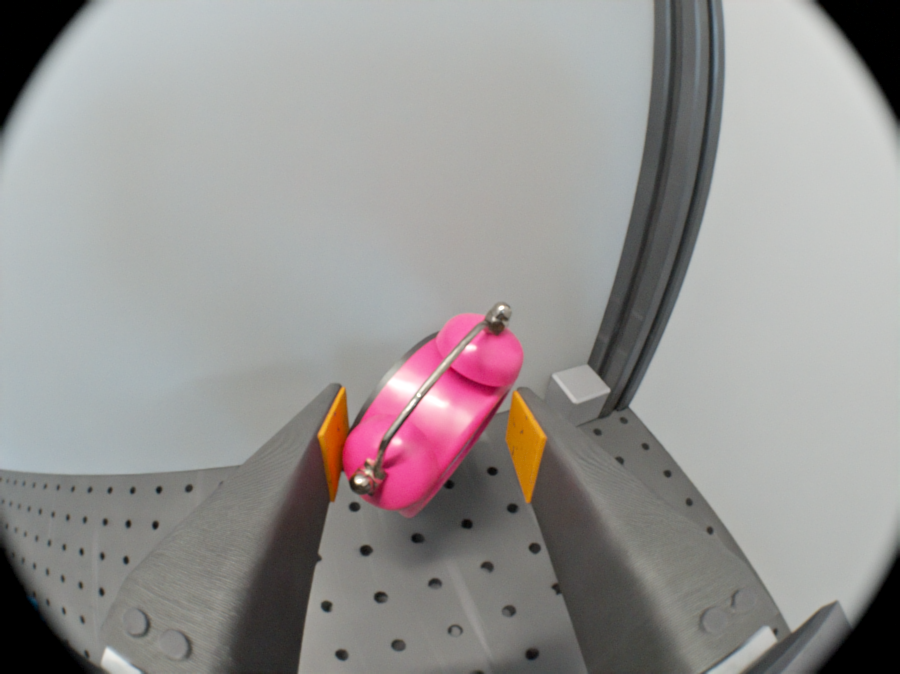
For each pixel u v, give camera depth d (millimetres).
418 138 107
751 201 108
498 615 114
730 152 110
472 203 129
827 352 80
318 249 118
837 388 74
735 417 136
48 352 75
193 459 148
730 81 89
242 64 68
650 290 157
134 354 104
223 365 128
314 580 120
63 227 59
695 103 97
